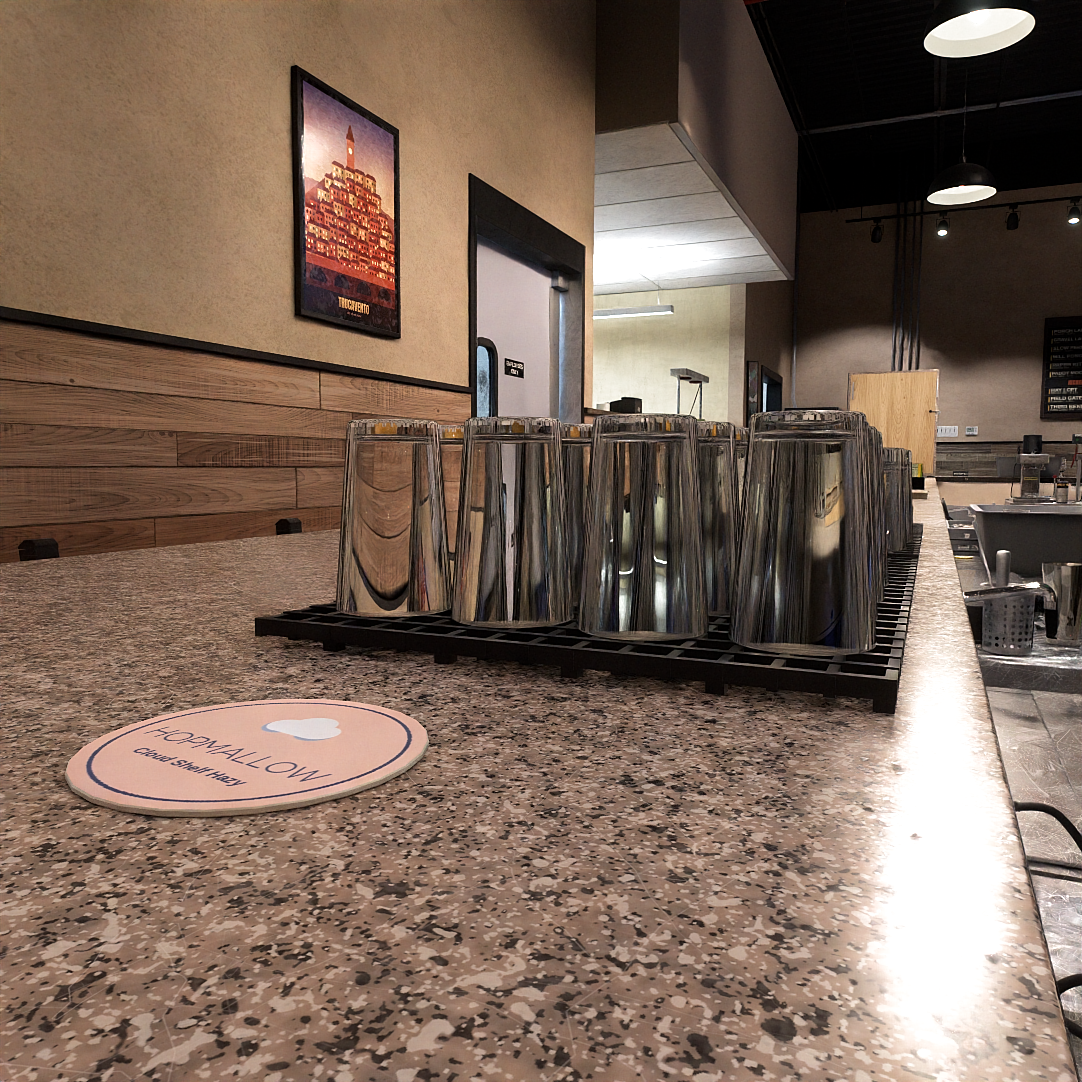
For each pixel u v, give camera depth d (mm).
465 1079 120
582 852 190
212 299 2234
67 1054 125
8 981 142
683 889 174
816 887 175
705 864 185
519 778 235
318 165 2564
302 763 240
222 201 2253
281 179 2450
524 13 3806
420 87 3078
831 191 10784
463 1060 124
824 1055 125
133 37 1989
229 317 2290
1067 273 9835
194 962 148
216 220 2237
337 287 2666
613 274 8012
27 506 1785
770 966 147
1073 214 7998
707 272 7909
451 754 255
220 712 289
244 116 2312
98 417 1931
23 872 180
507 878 178
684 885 176
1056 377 9908
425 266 3152
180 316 2142
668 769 243
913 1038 129
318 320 2619
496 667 364
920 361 10513
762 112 6461
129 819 207
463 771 240
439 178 3216
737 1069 122
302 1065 123
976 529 1950
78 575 657
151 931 157
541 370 4338
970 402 10326
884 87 8552
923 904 168
